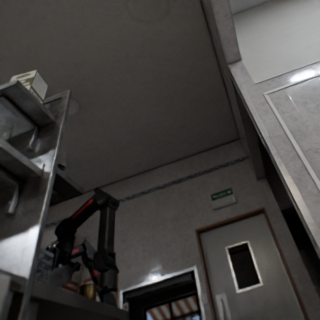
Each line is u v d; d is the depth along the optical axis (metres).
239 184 3.762
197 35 2.924
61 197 1.238
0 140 0.911
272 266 3.076
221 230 3.503
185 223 3.617
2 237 0.909
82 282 3.496
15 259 0.839
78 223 1.261
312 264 4.104
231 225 3.508
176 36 2.885
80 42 2.730
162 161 4.293
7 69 2.776
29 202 0.977
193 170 4.130
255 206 3.497
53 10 2.479
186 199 3.845
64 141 3.602
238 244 3.329
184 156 4.313
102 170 4.161
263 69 2.153
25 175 1.032
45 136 1.207
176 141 4.032
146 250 3.530
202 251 3.383
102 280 0.994
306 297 2.743
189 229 3.548
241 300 2.951
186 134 3.969
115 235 3.795
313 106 1.777
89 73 2.987
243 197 3.623
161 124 3.732
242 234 3.396
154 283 3.277
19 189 1.020
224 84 3.441
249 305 2.901
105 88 3.159
